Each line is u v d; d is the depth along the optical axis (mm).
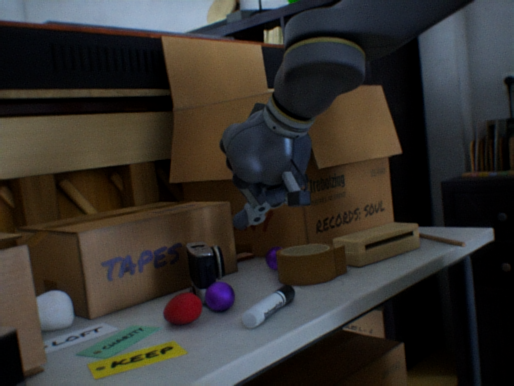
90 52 1145
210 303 770
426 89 2236
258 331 684
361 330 2300
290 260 876
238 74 1400
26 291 610
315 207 1061
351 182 1161
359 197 1184
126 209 1081
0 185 1082
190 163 1172
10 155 1042
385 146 1207
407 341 2213
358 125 1149
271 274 972
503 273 1842
